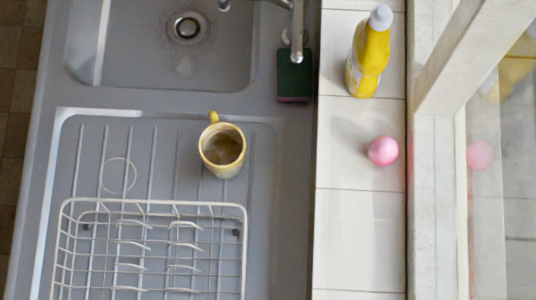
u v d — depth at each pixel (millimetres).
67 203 1232
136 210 1229
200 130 1268
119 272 1179
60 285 1191
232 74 1471
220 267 1200
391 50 1120
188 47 1487
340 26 1131
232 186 1241
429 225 1003
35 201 1226
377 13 891
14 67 2271
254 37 1490
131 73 1471
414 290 979
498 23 751
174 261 1188
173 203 1125
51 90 1282
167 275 1196
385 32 926
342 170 1067
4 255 2108
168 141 1263
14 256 1199
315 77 1285
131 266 1203
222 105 1275
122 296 1189
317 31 1309
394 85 1104
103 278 1179
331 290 1018
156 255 1208
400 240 1038
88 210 1229
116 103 1275
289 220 1218
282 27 1316
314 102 1272
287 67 1260
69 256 1207
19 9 2327
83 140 1263
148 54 1483
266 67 1295
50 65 1295
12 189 2162
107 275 1198
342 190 1058
